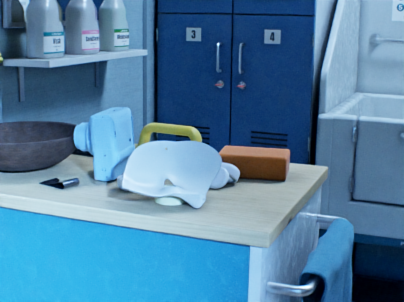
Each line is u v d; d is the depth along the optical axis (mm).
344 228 1171
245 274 912
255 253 904
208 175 1050
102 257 1000
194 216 958
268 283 947
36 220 1035
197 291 947
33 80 1768
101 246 996
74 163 1280
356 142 2212
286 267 1059
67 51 1809
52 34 1636
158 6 2413
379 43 2822
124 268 988
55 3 1643
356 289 2449
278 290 939
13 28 1661
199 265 937
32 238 1046
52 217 1021
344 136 2214
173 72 2444
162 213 970
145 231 961
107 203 1016
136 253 974
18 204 1048
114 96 2207
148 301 984
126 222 975
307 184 1147
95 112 2099
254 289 916
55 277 1044
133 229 969
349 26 2572
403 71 2811
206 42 2370
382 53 2830
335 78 2364
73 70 1952
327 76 2221
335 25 2348
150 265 969
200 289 945
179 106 2463
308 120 2285
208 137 2443
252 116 2361
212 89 2399
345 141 2216
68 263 1028
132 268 983
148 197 1053
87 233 1001
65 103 1929
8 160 1127
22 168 1158
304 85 2265
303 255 1184
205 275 937
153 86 2485
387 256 2524
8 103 1675
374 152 2186
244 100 2360
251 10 2282
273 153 1186
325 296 972
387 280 2541
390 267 2528
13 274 1078
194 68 2409
